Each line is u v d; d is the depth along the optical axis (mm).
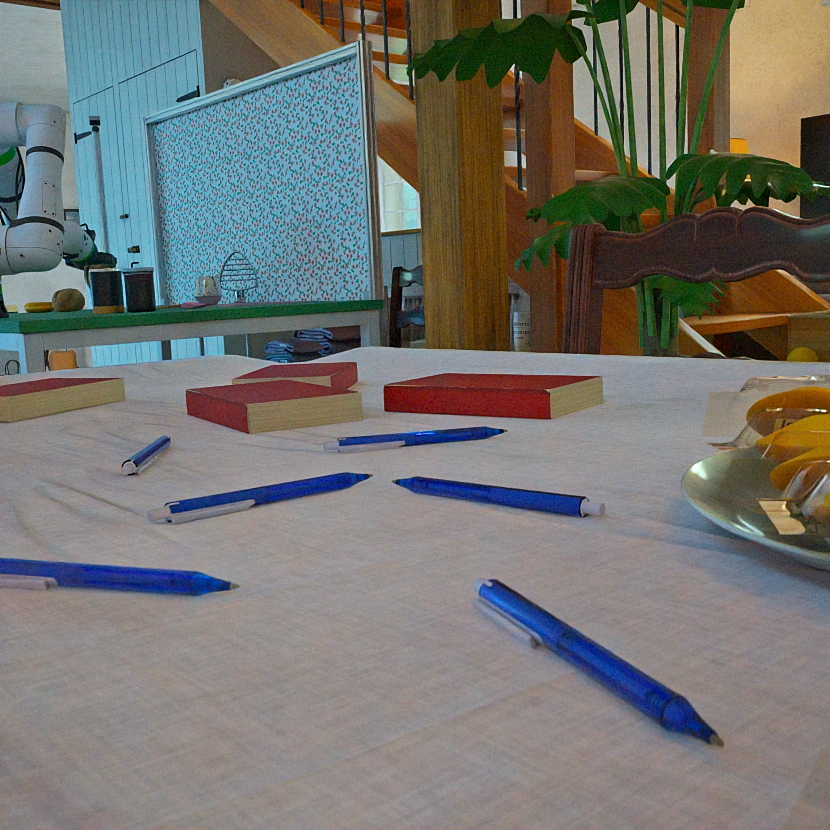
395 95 3449
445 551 444
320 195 3094
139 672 318
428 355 1335
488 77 2477
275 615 367
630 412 854
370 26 4202
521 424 815
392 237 4929
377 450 721
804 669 297
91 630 360
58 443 828
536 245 2348
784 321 3184
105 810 230
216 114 3503
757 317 3081
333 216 3056
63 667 324
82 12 5344
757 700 277
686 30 2243
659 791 231
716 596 367
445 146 2668
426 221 2765
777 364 967
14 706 292
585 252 1345
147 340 2450
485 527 484
